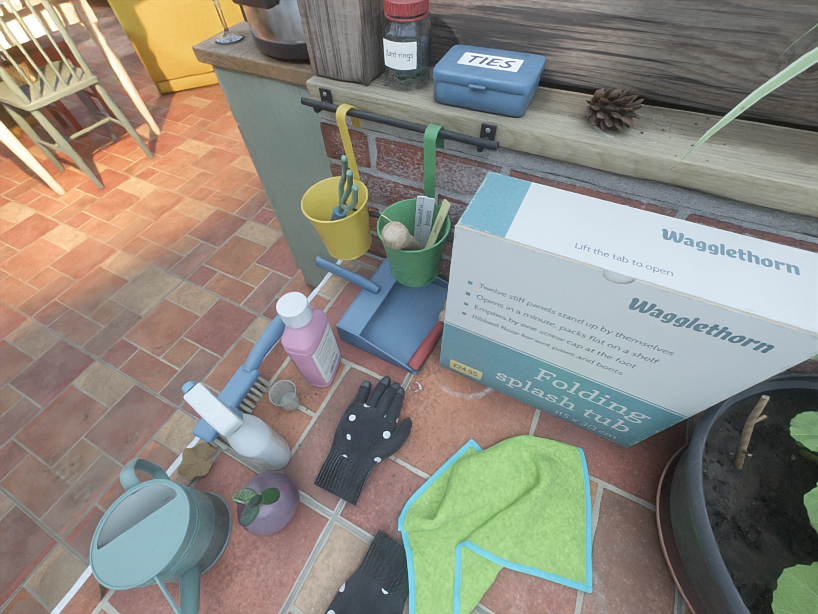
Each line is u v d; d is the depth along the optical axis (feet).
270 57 2.618
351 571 1.593
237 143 7.433
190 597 1.380
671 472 1.760
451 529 1.657
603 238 1.162
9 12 5.161
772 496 1.291
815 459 1.279
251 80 2.824
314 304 2.445
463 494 1.666
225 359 4.535
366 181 2.120
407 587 1.512
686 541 1.333
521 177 1.637
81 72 6.133
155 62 8.272
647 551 1.595
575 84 1.579
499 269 1.288
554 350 1.501
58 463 3.882
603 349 1.354
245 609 1.534
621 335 1.255
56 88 5.810
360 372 2.141
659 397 1.415
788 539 1.217
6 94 5.744
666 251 1.119
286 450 1.817
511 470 1.727
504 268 1.273
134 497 1.504
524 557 1.585
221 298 5.106
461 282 1.446
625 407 1.575
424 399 2.030
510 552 1.574
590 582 1.530
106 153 7.387
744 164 1.248
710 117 1.426
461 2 1.546
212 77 8.856
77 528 3.529
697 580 1.301
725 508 1.276
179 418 4.119
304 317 1.621
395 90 1.666
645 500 1.709
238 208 6.232
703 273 1.064
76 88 5.890
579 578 1.539
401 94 1.641
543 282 1.236
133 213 6.262
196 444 1.915
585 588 1.520
